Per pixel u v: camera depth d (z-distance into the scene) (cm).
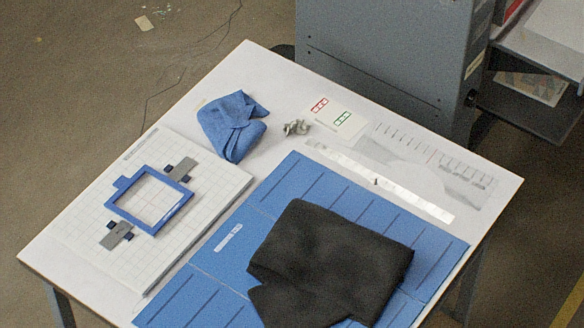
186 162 288.0
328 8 328.1
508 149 411.1
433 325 335.7
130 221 273.5
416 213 280.9
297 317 257.5
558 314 361.8
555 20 325.6
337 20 329.3
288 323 256.4
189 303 261.4
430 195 284.9
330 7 327.3
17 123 417.8
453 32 302.6
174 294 263.0
